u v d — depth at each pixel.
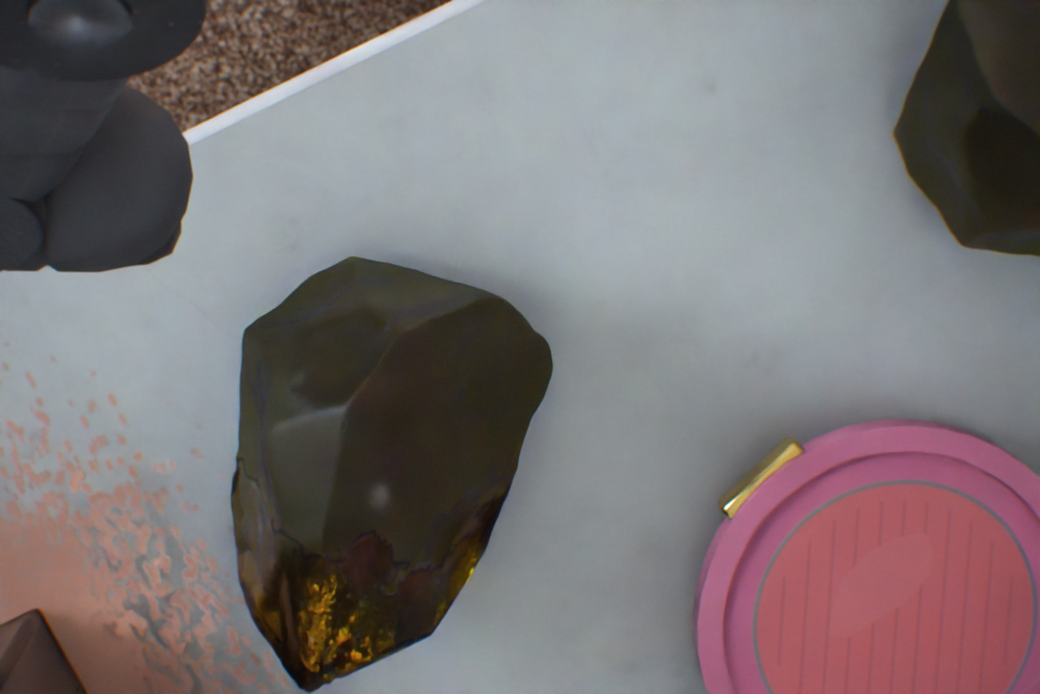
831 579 0.320
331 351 0.295
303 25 1.064
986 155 0.292
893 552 0.320
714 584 0.319
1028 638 0.323
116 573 0.326
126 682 0.329
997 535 0.320
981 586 0.321
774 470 0.317
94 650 0.329
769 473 0.317
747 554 0.319
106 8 0.138
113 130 0.168
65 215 0.168
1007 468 0.316
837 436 0.317
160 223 0.172
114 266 0.176
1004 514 0.319
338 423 0.286
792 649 0.322
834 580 0.320
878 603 0.321
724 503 0.319
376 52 0.319
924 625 0.322
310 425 0.289
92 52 0.143
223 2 1.061
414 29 0.319
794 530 0.319
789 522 0.319
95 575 0.326
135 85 1.068
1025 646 0.323
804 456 0.316
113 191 0.168
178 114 1.071
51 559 0.326
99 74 0.146
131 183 0.168
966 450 0.316
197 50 1.065
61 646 0.328
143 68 0.146
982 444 0.316
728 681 0.322
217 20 1.063
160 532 0.325
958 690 0.324
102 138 0.168
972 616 0.322
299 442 0.290
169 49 0.144
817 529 0.319
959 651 0.323
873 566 0.320
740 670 0.323
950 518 0.319
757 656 0.322
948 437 0.315
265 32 1.064
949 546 0.320
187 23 0.141
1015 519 0.319
